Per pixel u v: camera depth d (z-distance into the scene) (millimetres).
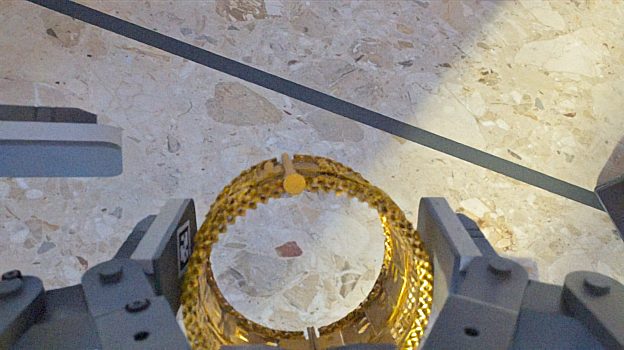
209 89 363
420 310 132
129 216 325
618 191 372
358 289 327
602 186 368
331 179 122
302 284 323
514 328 83
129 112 350
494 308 86
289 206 340
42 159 130
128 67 361
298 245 332
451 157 369
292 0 399
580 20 429
